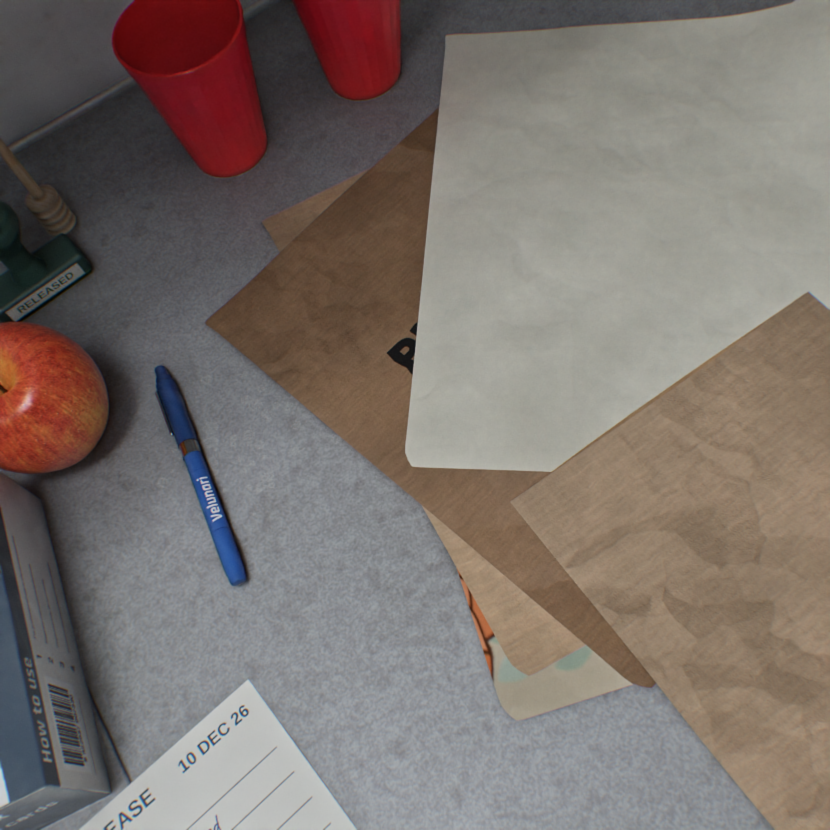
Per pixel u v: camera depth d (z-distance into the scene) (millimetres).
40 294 506
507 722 379
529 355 452
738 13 540
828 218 464
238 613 418
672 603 387
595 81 529
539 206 493
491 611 398
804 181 477
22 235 544
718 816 353
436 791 371
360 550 423
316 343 475
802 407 417
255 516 439
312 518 434
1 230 461
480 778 371
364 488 437
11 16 518
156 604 426
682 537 399
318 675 399
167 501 449
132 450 466
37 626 389
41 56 545
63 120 578
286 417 461
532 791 366
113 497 455
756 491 402
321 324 480
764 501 400
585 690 379
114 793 390
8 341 412
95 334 503
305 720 392
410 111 545
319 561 423
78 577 438
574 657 386
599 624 388
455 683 389
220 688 403
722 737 363
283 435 457
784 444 410
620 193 488
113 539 444
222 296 502
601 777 365
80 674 411
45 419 410
